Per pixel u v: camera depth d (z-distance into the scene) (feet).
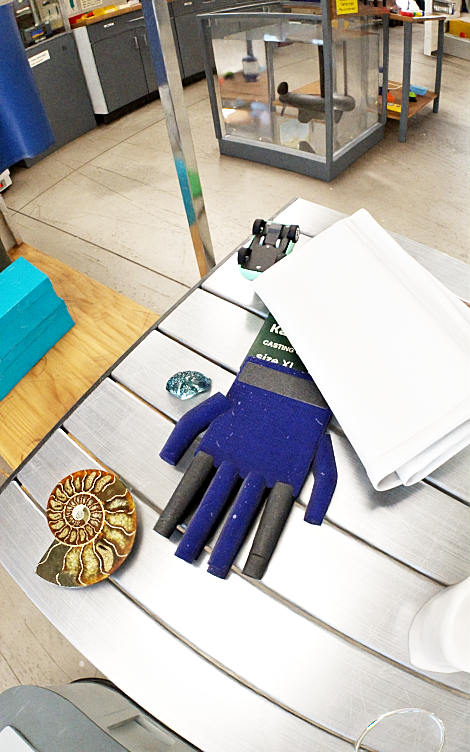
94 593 0.938
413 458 0.809
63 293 3.975
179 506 0.986
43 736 1.522
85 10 7.330
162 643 0.856
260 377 1.187
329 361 0.989
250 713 0.736
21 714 1.601
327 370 0.980
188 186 2.058
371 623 0.840
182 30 8.325
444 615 0.647
